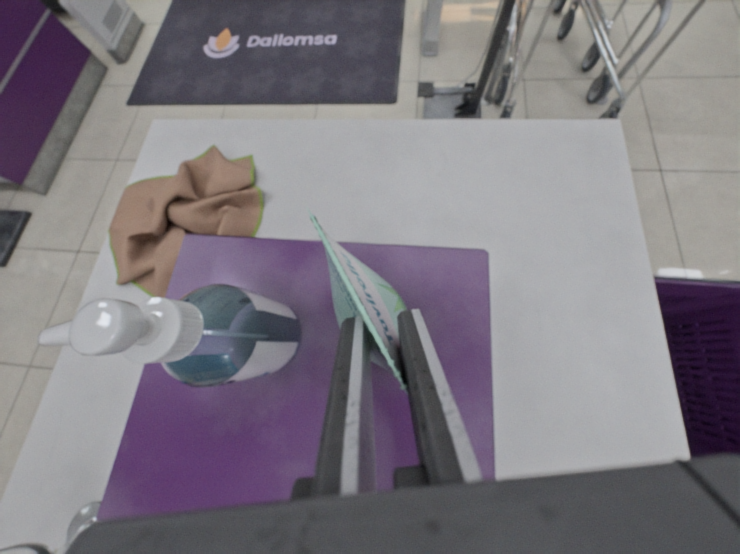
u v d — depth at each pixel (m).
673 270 1.046
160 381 0.218
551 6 0.856
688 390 0.655
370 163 0.380
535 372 0.286
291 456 0.194
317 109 1.439
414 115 1.371
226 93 1.523
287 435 0.199
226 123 0.425
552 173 0.351
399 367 0.085
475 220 0.342
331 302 0.224
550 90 1.342
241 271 0.240
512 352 0.294
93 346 0.089
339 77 1.482
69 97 1.500
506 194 0.348
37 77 1.363
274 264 0.239
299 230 0.359
